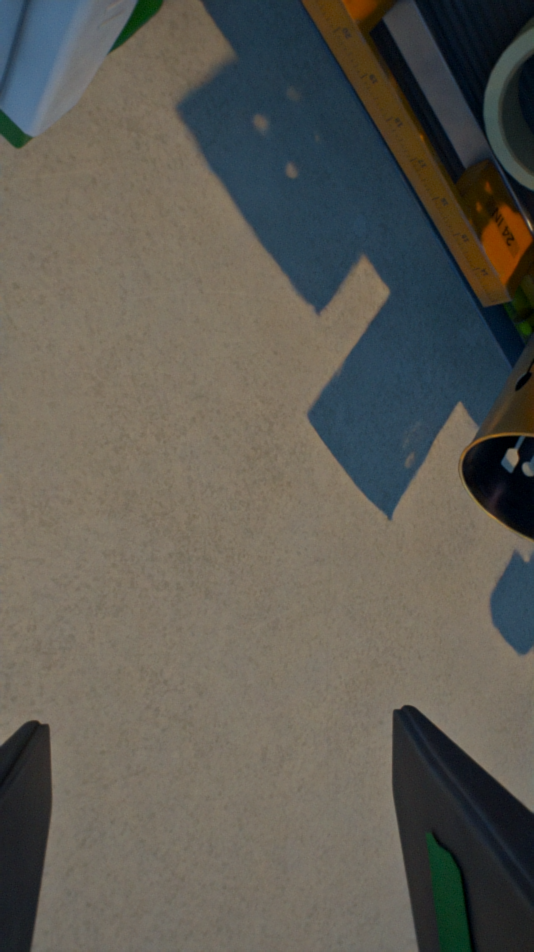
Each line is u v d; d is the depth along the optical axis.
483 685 0.575
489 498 0.403
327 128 0.452
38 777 0.080
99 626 0.362
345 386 0.468
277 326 0.430
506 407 0.352
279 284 0.430
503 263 0.420
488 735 0.582
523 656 0.612
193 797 0.401
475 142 0.410
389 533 0.500
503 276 0.417
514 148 0.383
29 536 0.338
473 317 0.554
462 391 0.548
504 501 0.407
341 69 0.400
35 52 0.167
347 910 0.482
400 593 0.509
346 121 0.462
